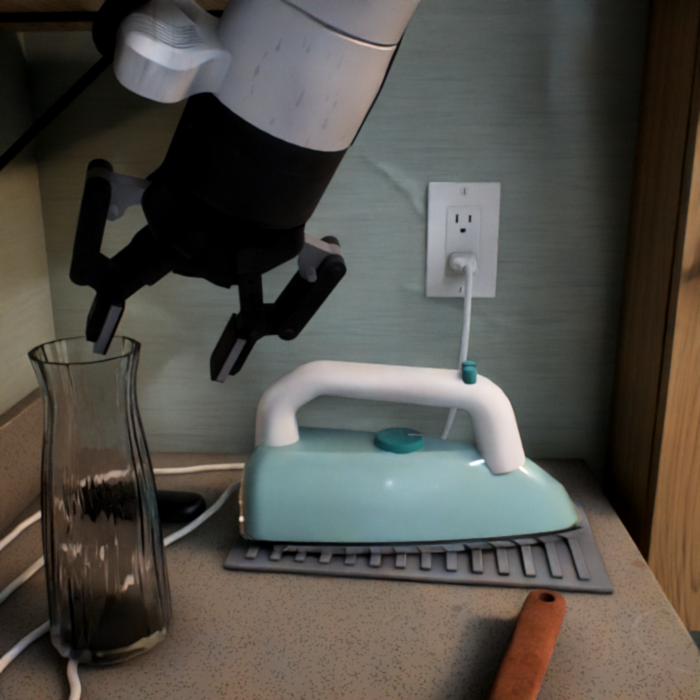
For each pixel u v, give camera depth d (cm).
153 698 48.9
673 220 65.3
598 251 78.3
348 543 63.8
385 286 80.4
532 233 78.1
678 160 64.3
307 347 82.6
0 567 63.5
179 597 59.3
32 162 78.0
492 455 63.7
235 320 44.9
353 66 32.1
